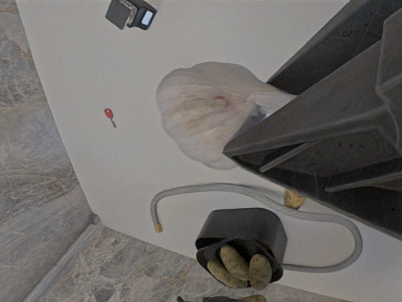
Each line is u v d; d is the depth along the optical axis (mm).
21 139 596
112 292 701
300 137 57
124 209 782
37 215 672
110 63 499
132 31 441
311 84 113
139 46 453
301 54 105
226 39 387
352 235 493
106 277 741
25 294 651
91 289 709
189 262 773
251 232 501
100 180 747
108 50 484
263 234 496
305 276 625
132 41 453
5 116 546
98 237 868
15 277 618
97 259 795
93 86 552
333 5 302
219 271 546
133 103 533
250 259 536
